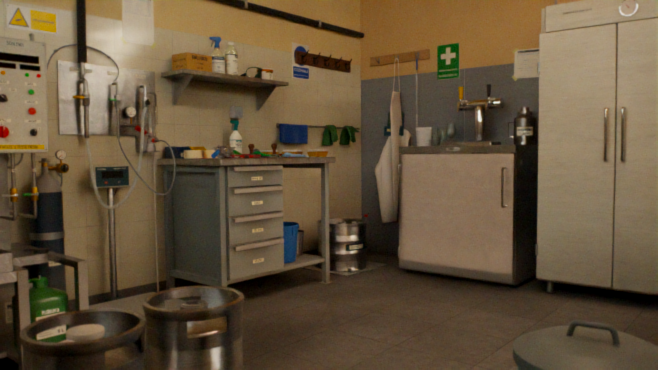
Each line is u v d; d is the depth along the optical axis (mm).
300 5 4386
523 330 2765
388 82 4829
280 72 4240
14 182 2433
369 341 2633
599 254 3223
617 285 3167
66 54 2982
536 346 1186
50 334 2251
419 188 3967
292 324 2906
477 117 4078
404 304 3272
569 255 3335
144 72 3337
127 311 1193
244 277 3251
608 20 3128
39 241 2742
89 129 3085
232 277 3142
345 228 4129
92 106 3094
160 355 1215
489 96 3942
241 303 1288
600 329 1265
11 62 2359
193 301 1326
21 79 2394
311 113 4527
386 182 4766
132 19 3275
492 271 3637
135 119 3302
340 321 2952
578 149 3271
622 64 3091
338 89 4785
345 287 3702
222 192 3093
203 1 3667
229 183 3104
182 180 3375
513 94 4113
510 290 3572
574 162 3290
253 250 3259
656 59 2980
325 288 3679
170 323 1198
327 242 3810
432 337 2680
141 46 3329
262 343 2616
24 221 2843
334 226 4136
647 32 3000
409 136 4638
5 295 2430
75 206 3049
